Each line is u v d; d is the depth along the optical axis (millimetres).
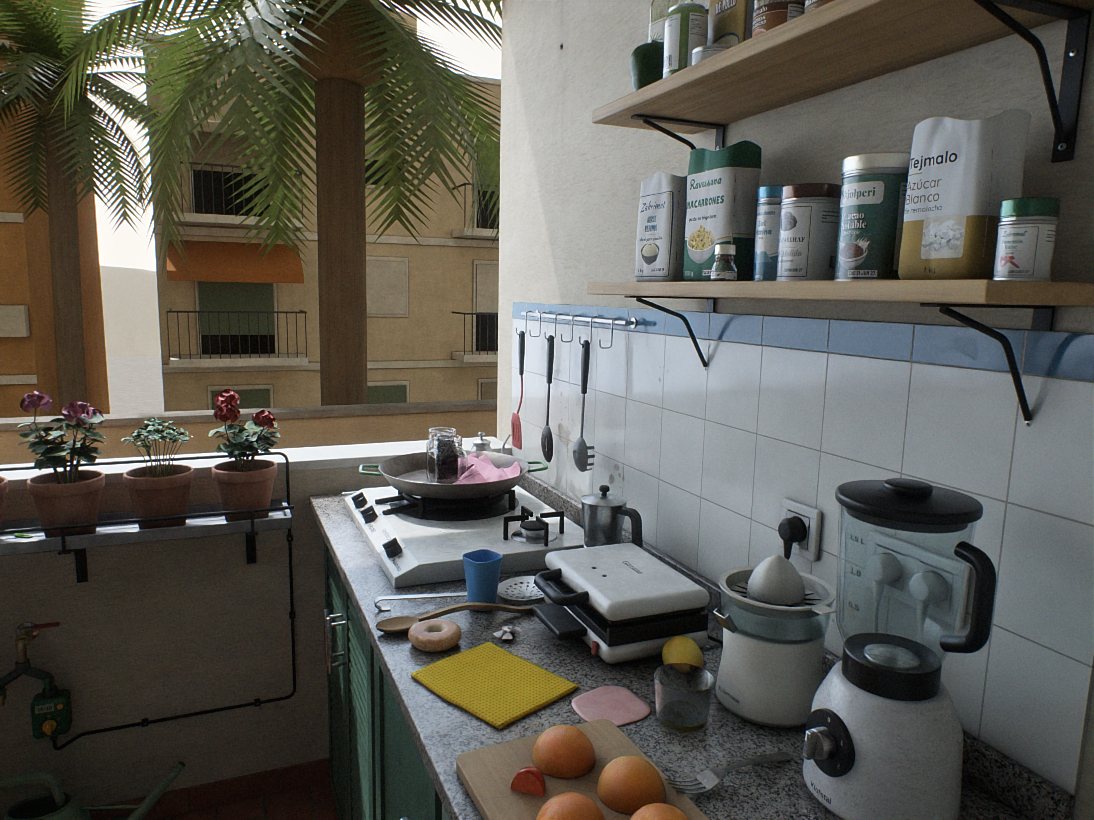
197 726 2158
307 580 2216
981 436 918
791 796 903
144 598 2053
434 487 1772
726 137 1355
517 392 2327
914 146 850
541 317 2033
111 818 2099
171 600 2080
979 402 919
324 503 2088
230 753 2206
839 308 1128
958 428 946
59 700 1913
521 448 2134
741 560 1355
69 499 1788
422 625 1280
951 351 948
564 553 1400
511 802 858
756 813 872
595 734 994
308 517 2190
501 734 1018
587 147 1849
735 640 1060
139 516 1882
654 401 1601
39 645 1972
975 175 784
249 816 2168
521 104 2221
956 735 834
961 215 798
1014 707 894
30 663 1902
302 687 2259
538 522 1663
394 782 1395
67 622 1989
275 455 2210
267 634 2195
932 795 819
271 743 2248
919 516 780
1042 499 853
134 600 2044
